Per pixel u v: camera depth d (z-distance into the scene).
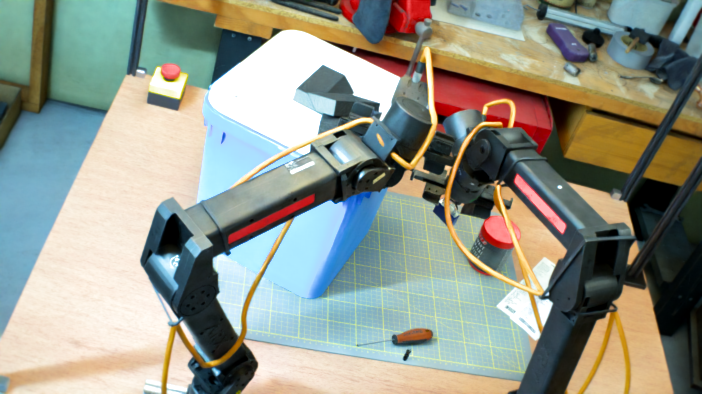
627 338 1.723
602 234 1.156
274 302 1.545
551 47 2.353
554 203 1.198
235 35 2.199
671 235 2.999
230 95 1.424
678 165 2.414
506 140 1.286
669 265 2.869
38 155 2.744
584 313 1.173
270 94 1.471
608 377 1.630
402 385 1.488
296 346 1.485
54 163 2.737
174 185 1.701
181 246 1.029
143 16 1.823
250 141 1.398
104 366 1.353
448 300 1.666
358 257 1.687
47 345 1.351
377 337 1.549
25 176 2.660
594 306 1.186
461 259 1.762
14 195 2.589
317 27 2.143
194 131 1.838
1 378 1.264
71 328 1.388
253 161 1.437
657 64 2.403
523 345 1.630
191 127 1.845
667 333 2.903
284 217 1.061
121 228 1.579
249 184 1.044
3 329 2.232
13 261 2.406
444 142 1.255
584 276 1.147
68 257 1.495
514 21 2.404
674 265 2.876
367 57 2.261
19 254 2.430
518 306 1.703
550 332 1.228
